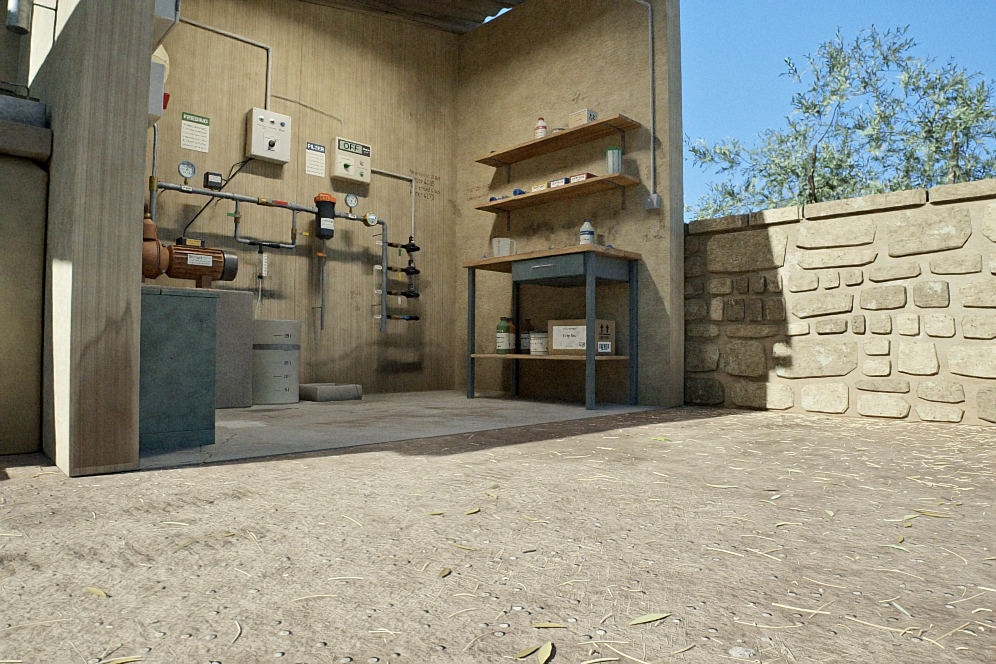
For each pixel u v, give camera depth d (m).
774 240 3.108
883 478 1.468
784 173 9.100
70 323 1.400
